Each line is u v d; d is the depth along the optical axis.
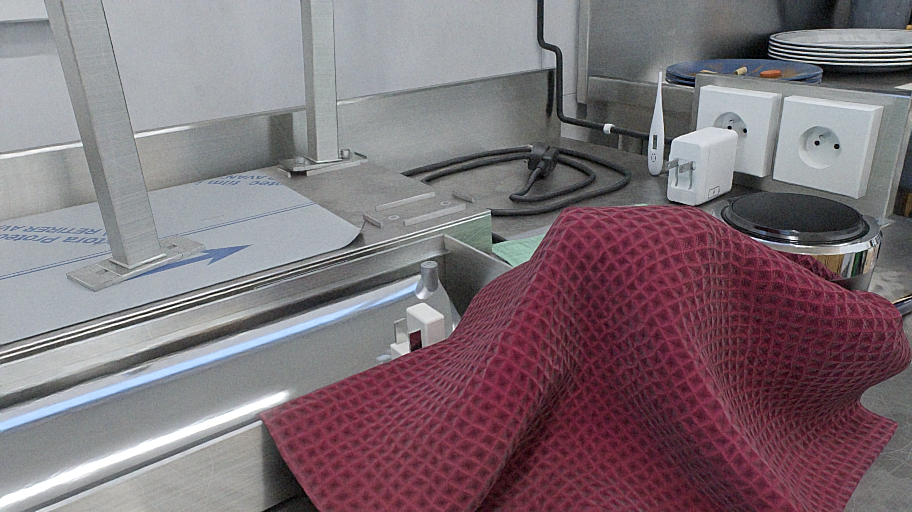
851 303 0.288
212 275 0.452
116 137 0.433
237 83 0.723
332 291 0.428
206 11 0.683
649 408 0.284
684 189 0.675
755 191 0.712
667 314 0.269
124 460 0.331
